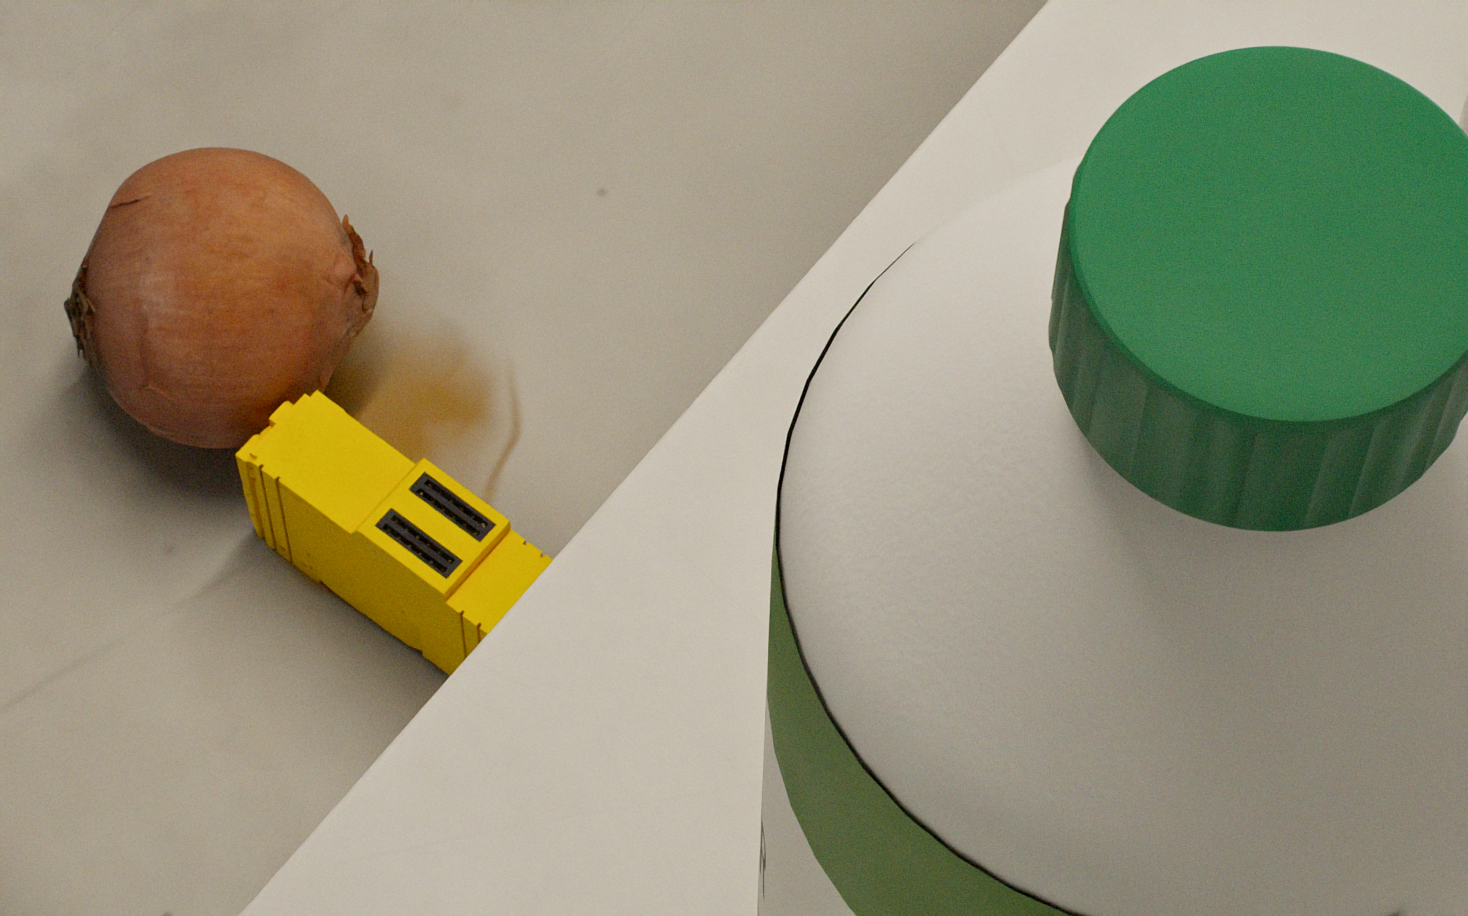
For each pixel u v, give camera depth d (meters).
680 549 0.505
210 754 1.079
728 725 0.495
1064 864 0.337
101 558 1.103
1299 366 0.307
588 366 1.130
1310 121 0.316
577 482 1.115
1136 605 0.329
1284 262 0.311
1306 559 0.326
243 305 1.059
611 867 0.487
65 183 1.153
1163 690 0.330
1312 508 0.316
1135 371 0.308
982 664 0.335
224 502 1.111
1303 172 0.314
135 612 1.097
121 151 1.158
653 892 0.486
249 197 1.067
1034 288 0.341
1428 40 0.538
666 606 0.502
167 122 1.162
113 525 1.108
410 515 1.050
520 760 0.493
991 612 0.335
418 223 1.149
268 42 1.174
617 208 1.152
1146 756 0.332
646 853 0.488
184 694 1.087
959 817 0.340
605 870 0.487
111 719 1.083
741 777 0.492
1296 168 0.314
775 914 0.407
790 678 0.357
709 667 0.498
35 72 1.169
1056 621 0.332
